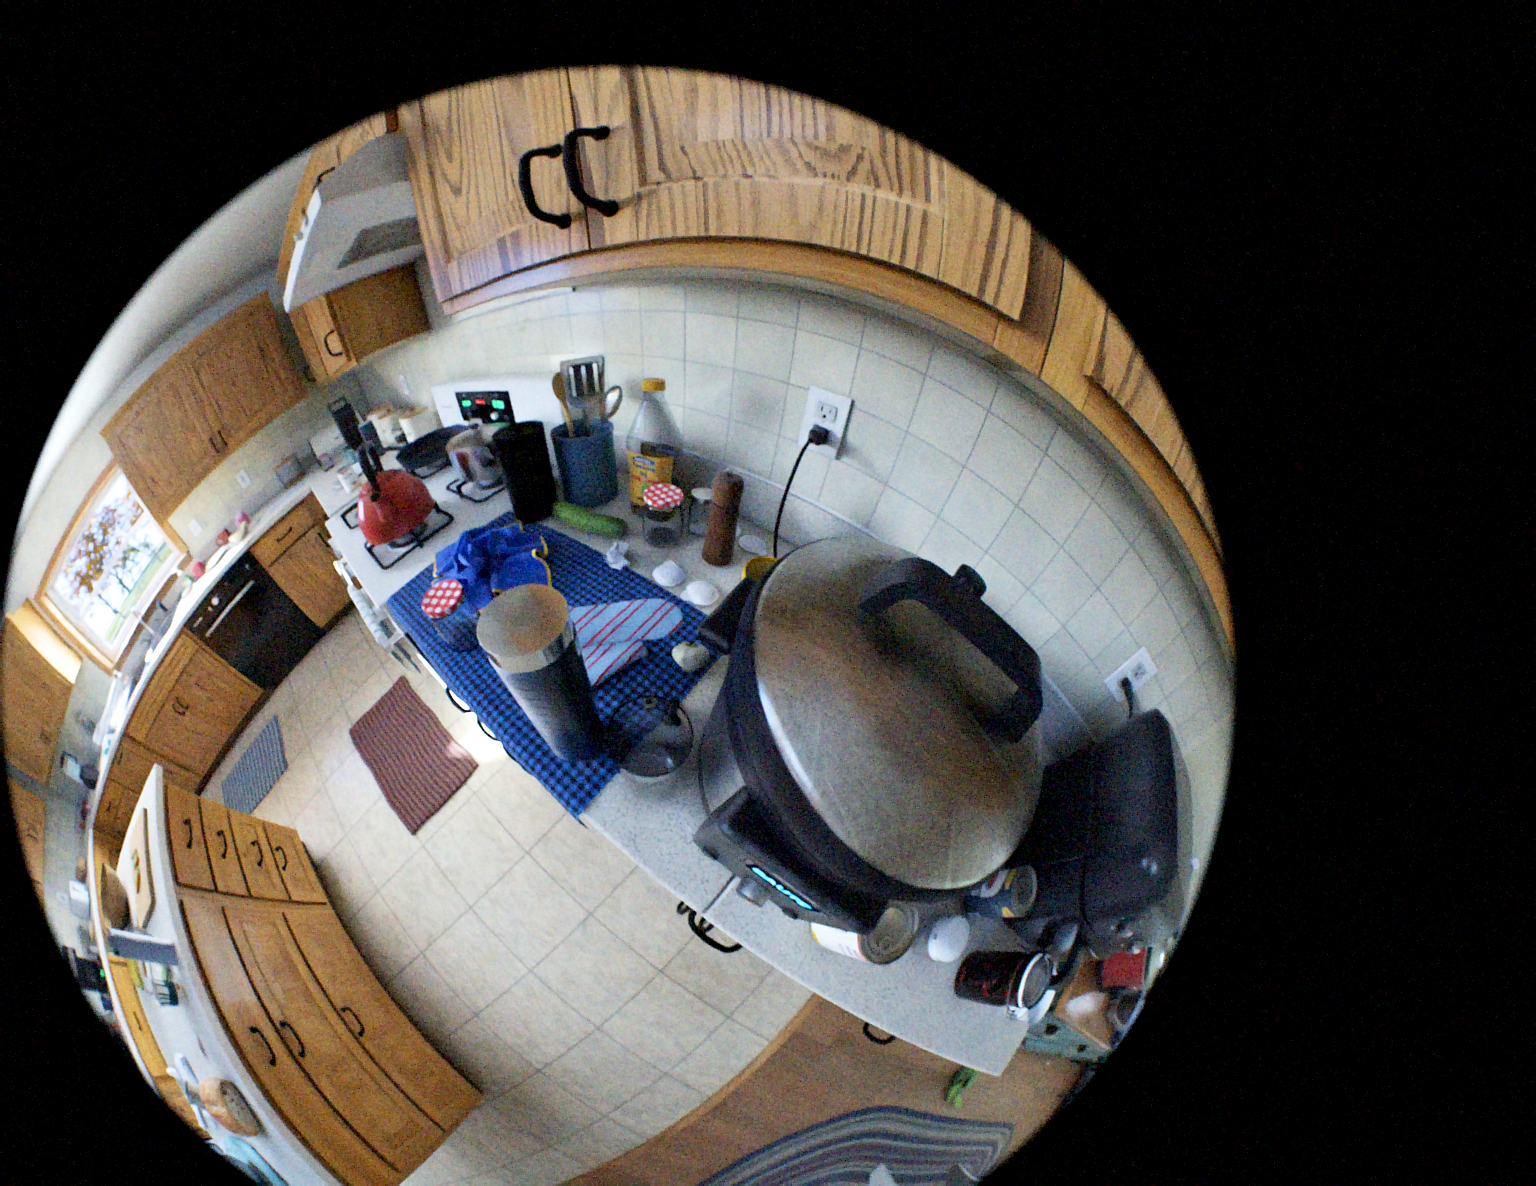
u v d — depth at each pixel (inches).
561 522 26.60
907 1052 21.05
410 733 57.61
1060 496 6.20
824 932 10.53
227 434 28.89
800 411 16.01
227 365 18.03
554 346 22.66
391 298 19.89
